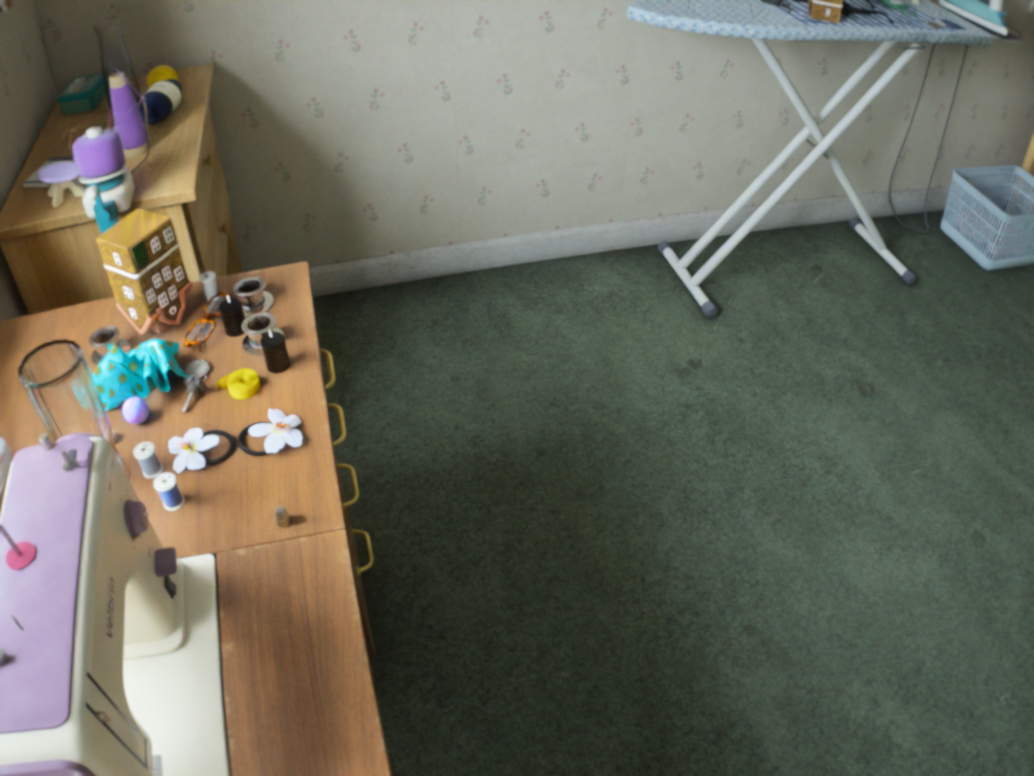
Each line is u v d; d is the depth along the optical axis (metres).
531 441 2.024
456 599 1.686
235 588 0.847
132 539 0.717
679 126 2.413
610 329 2.349
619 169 2.466
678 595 1.693
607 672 1.560
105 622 0.591
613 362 2.243
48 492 0.637
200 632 0.801
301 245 2.346
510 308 2.419
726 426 2.063
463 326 2.355
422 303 2.436
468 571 1.739
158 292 1.116
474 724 1.477
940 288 2.539
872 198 2.804
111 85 1.390
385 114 2.142
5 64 1.451
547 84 2.209
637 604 1.678
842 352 2.285
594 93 2.265
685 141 2.456
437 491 1.904
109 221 1.310
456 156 2.290
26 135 1.573
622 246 2.655
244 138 2.070
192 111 1.639
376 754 0.715
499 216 2.469
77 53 1.766
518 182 2.405
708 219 2.672
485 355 2.262
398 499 1.884
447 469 1.954
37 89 1.659
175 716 0.728
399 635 1.620
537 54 2.138
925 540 1.782
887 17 1.882
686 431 2.050
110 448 0.704
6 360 1.125
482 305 2.429
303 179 2.205
